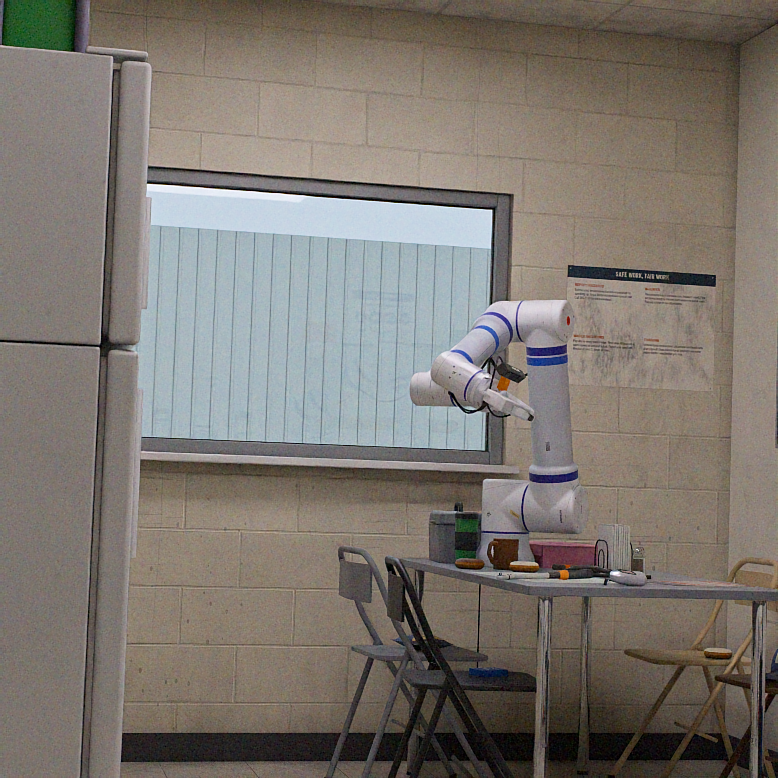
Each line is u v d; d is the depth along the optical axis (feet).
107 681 8.860
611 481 20.646
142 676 19.209
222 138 19.742
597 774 19.374
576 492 17.490
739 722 20.430
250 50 19.873
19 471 8.810
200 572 19.422
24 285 8.865
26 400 8.837
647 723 19.050
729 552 20.932
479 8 20.121
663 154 21.027
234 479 19.568
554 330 17.193
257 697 19.501
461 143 20.421
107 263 9.010
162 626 19.290
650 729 20.598
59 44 9.595
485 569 17.099
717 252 21.129
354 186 20.167
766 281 20.280
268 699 19.530
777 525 19.683
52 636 8.806
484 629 20.175
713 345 21.043
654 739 20.583
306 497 19.755
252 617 19.535
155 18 19.631
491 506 17.802
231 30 19.833
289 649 19.616
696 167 21.122
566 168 20.719
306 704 19.630
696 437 20.936
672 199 21.024
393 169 20.205
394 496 20.002
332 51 20.105
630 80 20.975
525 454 20.407
